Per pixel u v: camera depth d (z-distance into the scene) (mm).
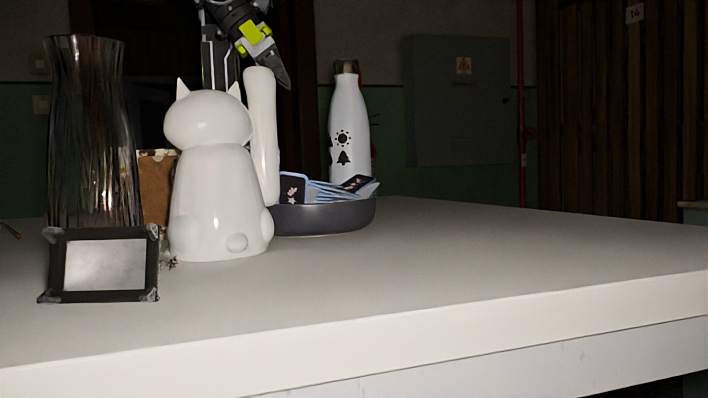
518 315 340
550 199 3135
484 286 371
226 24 848
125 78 6059
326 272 441
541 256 474
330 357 300
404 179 2901
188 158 515
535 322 345
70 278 375
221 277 437
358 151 882
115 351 266
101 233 372
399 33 2848
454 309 325
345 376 304
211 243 506
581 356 372
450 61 2803
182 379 274
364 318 307
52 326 315
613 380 382
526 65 3108
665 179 2360
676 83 2286
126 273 373
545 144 3095
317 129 2720
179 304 355
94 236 372
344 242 605
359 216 655
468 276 405
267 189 584
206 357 278
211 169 512
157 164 678
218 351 280
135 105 6297
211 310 336
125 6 5326
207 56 1088
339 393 314
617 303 367
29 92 2320
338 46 2746
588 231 615
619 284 367
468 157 2866
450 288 369
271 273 445
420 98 2760
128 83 6142
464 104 2842
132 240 376
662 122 3455
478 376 345
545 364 362
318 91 2725
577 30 2817
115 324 314
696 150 2218
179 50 6238
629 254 467
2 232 862
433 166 2812
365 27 2787
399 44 2852
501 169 3091
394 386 325
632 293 371
